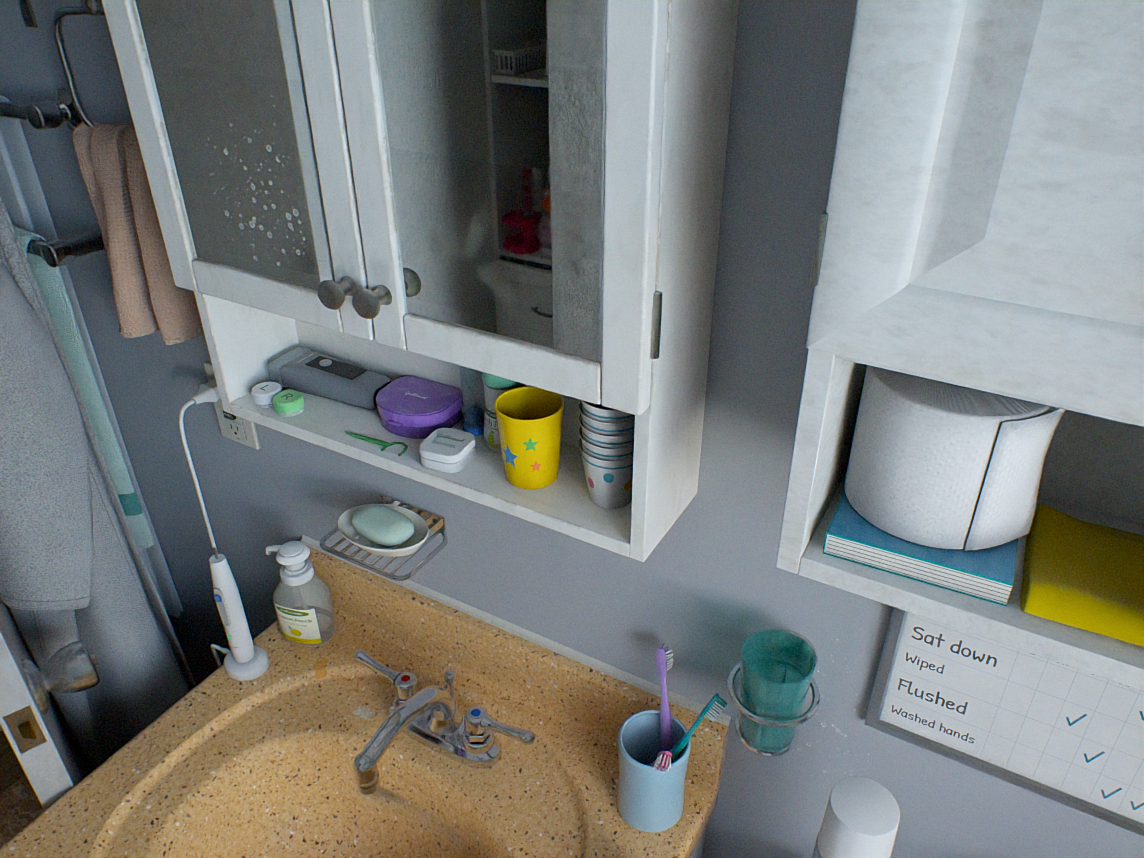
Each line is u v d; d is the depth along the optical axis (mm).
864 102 420
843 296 469
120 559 1153
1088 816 760
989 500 540
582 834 925
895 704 803
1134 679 506
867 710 832
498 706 1065
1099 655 511
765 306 693
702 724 932
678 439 724
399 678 1029
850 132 429
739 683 902
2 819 1818
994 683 739
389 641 1157
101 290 1174
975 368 451
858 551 576
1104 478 615
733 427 761
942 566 553
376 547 991
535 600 1009
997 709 749
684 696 955
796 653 829
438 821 1004
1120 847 758
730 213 672
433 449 817
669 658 939
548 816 947
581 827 933
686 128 574
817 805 927
